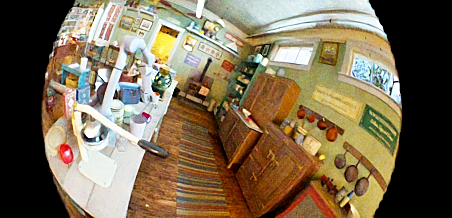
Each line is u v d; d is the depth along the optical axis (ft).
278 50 9.015
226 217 3.529
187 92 12.264
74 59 4.877
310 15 4.169
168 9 9.477
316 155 3.955
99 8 5.108
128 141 1.620
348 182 2.129
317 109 4.573
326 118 4.013
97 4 4.555
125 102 2.335
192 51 12.238
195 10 10.337
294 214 2.683
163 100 3.786
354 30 2.240
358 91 2.618
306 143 3.792
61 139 0.468
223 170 6.105
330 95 3.986
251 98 8.287
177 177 4.261
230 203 4.264
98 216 0.413
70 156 0.495
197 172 5.075
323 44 4.489
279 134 4.553
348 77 3.124
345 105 3.175
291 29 6.751
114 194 0.799
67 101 0.732
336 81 3.789
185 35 11.301
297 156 3.407
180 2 9.417
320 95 4.515
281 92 5.837
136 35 9.589
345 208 1.629
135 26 9.086
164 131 6.441
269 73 7.590
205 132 8.952
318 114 4.406
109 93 1.182
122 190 0.921
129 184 1.057
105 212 0.530
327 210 1.771
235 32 12.402
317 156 3.893
